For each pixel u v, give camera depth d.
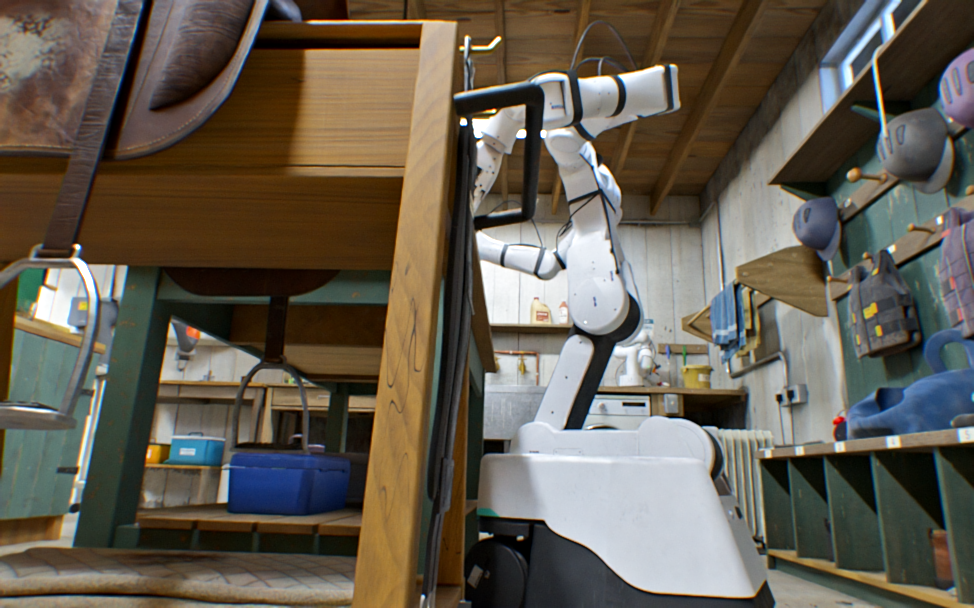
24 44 0.554
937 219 1.900
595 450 1.370
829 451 1.823
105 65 0.531
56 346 2.345
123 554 0.713
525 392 3.600
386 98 0.599
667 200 4.554
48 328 2.302
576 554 1.170
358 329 1.468
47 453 2.311
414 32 0.649
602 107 1.178
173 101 0.529
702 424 4.113
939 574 1.476
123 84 0.539
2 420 0.408
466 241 0.615
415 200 0.520
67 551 0.738
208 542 1.001
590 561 1.151
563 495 1.225
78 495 3.636
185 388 3.919
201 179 0.594
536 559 1.203
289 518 1.088
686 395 3.679
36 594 0.586
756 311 3.143
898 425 1.553
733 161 3.834
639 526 1.153
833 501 1.837
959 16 1.704
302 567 0.684
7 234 0.757
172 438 4.258
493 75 3.273
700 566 1.104
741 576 1.098
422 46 0.600
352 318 1.476
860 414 1.771
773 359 3.171
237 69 0.537
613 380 4.221
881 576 1.661
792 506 2.088
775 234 3.182
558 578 1.167
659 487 1.182
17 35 0.558
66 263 0.466
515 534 1.243
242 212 0.667
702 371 3.619
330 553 0.987
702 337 3.521
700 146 3.892
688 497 1.165
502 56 2.869
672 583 1.098
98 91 0.522
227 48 0.540
